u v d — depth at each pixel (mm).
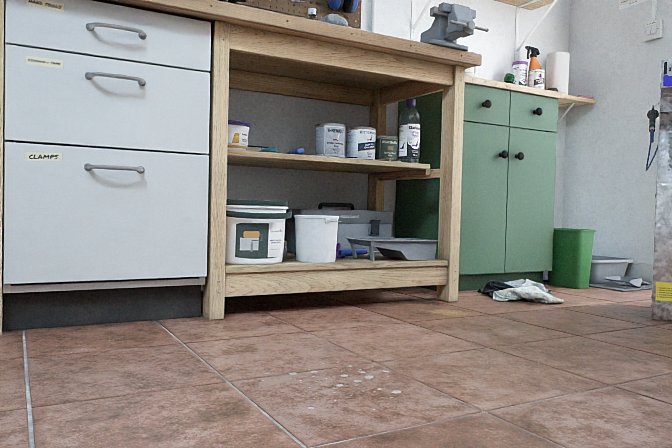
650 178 2723
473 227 2306
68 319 1497
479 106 2298
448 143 2056
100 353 1237
